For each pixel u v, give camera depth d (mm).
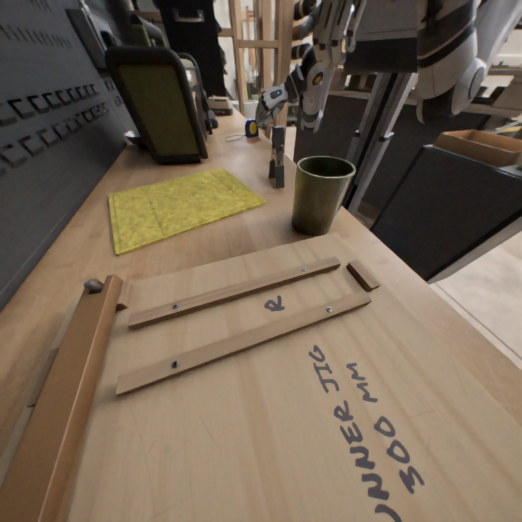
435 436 114
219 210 315
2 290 195
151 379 126
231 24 1246
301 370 138
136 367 140
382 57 512
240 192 359
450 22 277
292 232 280
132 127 666
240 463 106
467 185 790
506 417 120
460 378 134
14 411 136
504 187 691
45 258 243
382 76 656
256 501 97
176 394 128
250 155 519
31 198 248
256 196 348
